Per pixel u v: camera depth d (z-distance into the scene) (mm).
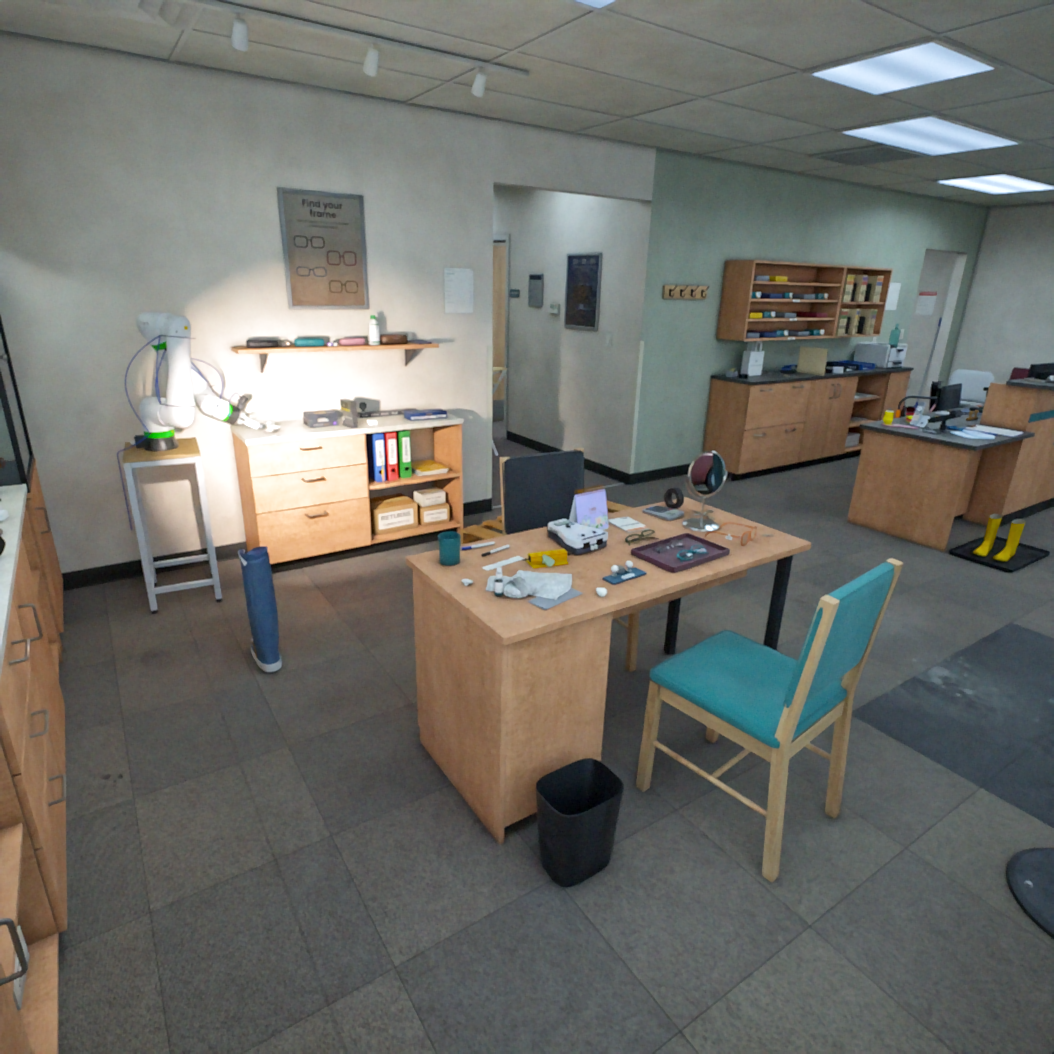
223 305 3619
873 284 6404
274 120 3493
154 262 3387
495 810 2022
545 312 6347
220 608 3447
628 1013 1578
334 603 3531
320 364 4001
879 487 4744
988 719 2706
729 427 5865
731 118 3981
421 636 2292
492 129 4157
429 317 4296
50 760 1912
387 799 2209
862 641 1922
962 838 2111
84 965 1656
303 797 2209
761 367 5996
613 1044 1513
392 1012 1567
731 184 5390
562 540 2358
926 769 2413
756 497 5511
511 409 7150
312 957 1690
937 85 3250
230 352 3708
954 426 4655
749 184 5500
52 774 1897
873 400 6941
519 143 4283
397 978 1644
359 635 3221
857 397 6674
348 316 4008
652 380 5552
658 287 5287
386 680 2865
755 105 3685
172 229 3388
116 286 3329
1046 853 2034
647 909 1843
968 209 7453
